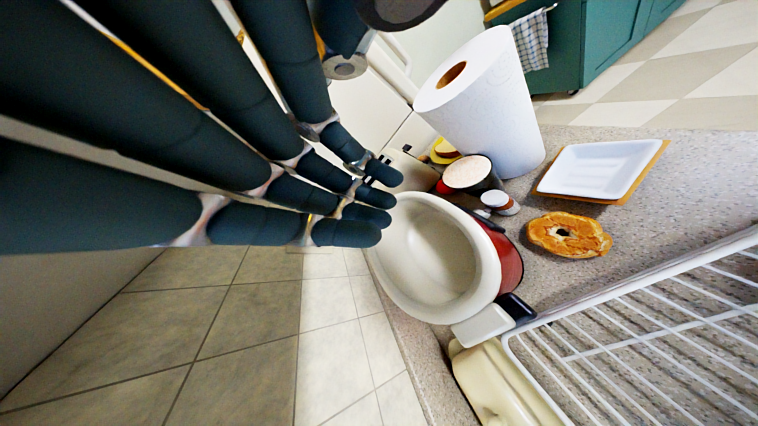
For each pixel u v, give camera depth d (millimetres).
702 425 136
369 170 87
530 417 185
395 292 246
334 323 273
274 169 54
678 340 165
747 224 162
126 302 186
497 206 266
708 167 188
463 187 264
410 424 208
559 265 245
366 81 406
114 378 144
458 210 215
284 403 176
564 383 204
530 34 775
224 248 297
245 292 251
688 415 141
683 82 743
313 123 63
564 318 210
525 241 286
